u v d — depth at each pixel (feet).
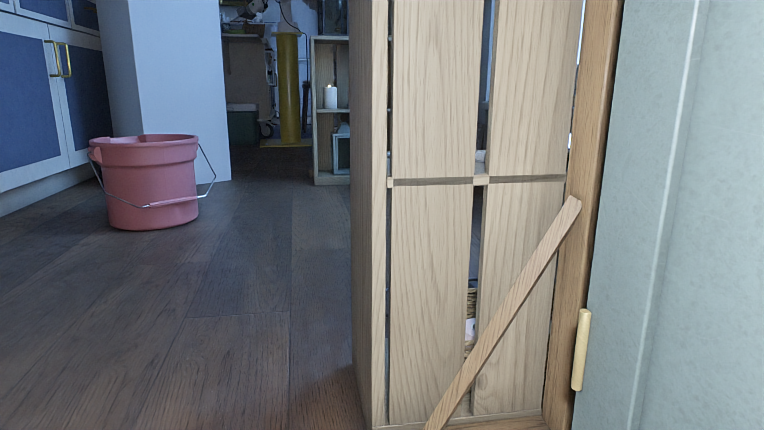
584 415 1.091
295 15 22.686
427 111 1.498
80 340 2.589
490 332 1.589
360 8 1.632
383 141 1.499
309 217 5.091
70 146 6.203
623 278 0.941
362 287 1.867
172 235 4.450
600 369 1.025
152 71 6.124
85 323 2.777
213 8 6.517
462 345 1.734
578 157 1.511
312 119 6.662
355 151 1.924
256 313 2.908
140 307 2.983
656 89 0.836
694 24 0.756
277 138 13.246
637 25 0.876
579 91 1.492
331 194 6.209
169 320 2.816
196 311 2.932
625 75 0.913
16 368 2.329
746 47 0.692
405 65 1.452
